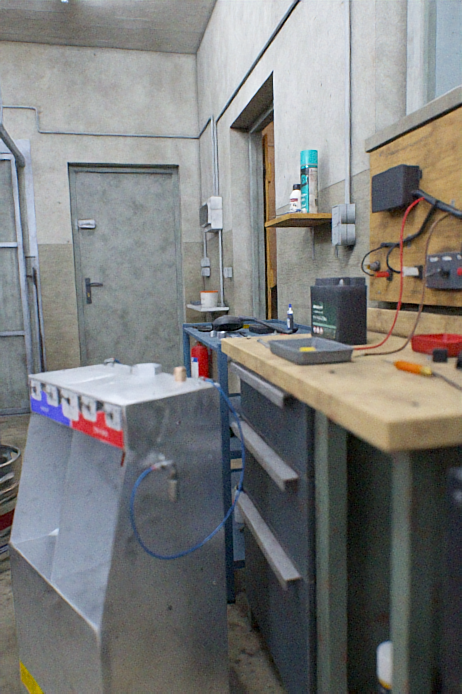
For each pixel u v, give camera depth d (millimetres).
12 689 1336
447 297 1183
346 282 1259
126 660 969
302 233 2151
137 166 4282
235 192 3311
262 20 2500
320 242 1975
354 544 985
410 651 681
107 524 1178
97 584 1090
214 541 1105
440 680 1070
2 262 4032
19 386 4164
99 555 1169
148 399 963
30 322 4129
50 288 4130
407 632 677
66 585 1081
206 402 1062
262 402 1218
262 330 1946
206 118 3943
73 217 4225
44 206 4051
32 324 4124
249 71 2725
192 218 4331
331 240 1877
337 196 1808
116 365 1362
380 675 922
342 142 1745
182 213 4307
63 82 3985
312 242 2048
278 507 1141
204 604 1097
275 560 1085
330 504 917
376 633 1020
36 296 4108
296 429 997
